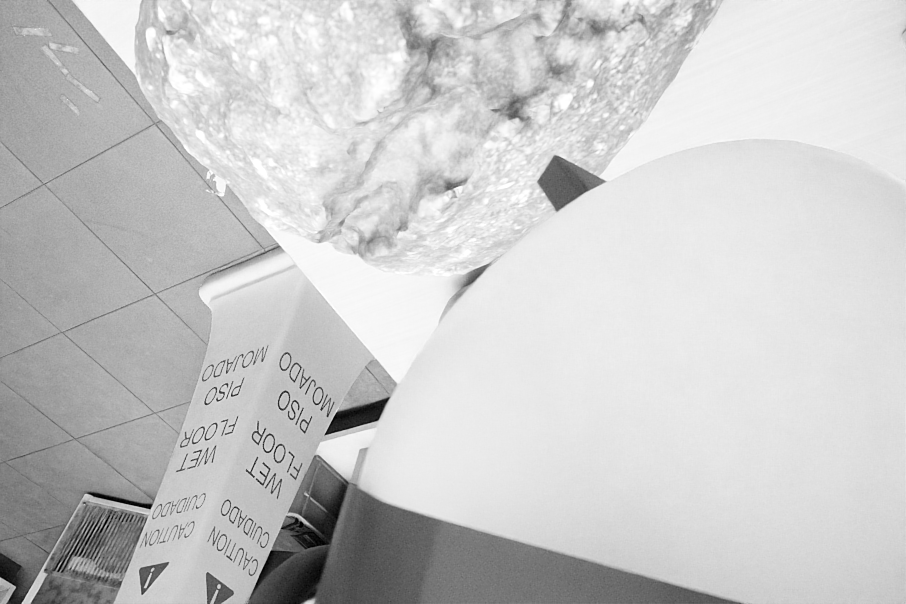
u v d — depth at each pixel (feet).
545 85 0.615
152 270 5.160
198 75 0.666
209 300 5.072
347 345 4.874
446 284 1.113
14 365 6.063
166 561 3.581
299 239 1.093
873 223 0.166
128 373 5.939
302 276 4.663
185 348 5.651
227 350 4.602
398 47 0.563
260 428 4.106
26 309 5.598
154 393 6.065
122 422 6.389
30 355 5.951
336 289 1.148
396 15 0.559
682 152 0.221
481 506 0.170
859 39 0.808
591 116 0.653
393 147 0.668
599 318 0.176
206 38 0.636
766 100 0.865
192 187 4.646
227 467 3.863
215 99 0.680
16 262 5.283
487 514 0.167
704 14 0.653
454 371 0.207
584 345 0.173
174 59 0.665
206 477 3.872
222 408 4.225
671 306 0.166
